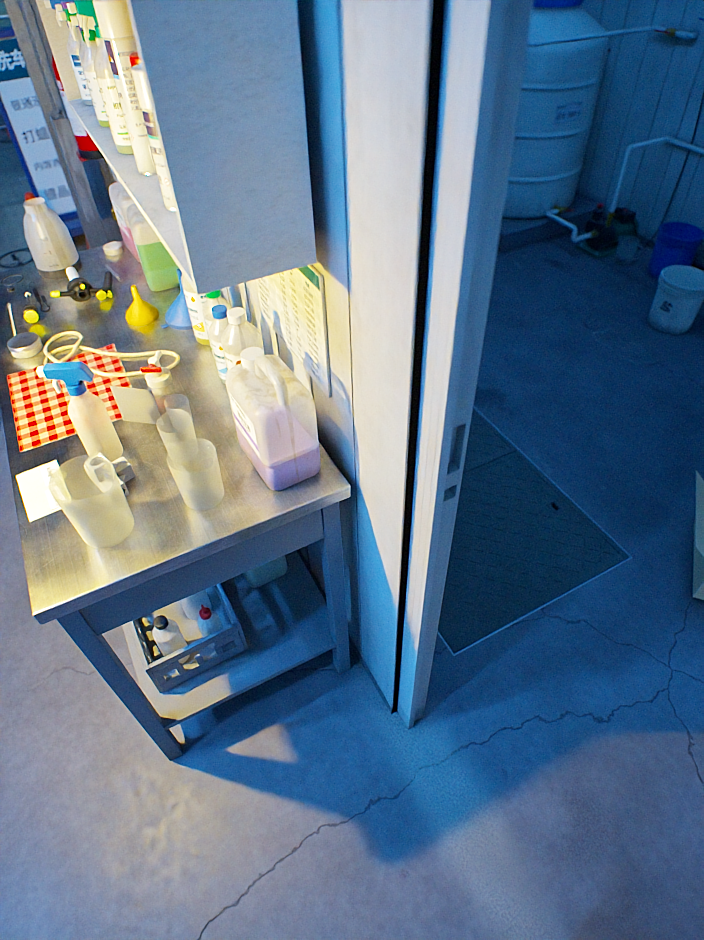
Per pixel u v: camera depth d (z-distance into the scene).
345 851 1.468
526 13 0.507
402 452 0.933
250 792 1.570
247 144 0.743
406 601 1.257
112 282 1.786
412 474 0.970
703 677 1.750
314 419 1.094
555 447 2.453
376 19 0.584
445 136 0.588
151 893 1.413
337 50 0.671
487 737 1.653
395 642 1.382
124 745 1.663
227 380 1.116
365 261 0.807
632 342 2.963
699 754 1.598
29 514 1.144
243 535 1.116
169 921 1.373
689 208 3.347
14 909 1.392
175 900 1.403
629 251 3.647
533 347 2.954
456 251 0.644
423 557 1.073
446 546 1.083
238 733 1.680
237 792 1.571
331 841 1.484
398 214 0.686
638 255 3.609
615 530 2.145
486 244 0.660
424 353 0.793
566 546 2.105
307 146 0.781
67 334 1.584
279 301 1.201
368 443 1.057
